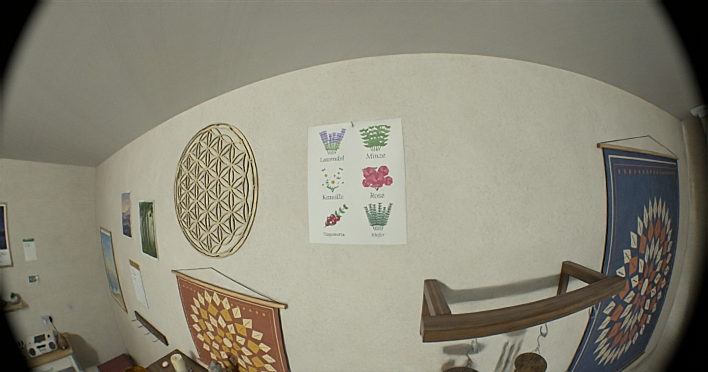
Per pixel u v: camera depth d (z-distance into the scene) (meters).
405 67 0.461
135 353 0.953
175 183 0.633
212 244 0.584
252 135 0.553
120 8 0.124
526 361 0.221
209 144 0.588
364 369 0.463
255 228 0.542
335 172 0.490
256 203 0.537
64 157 0.590
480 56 0.415
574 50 0.251
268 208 0.533
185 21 0.247
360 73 0.487
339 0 0.287
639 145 0.243
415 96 0.456
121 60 0.251
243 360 0.546
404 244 0.455
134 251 0.764
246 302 0.539
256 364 0.530
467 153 0.427
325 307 0.492
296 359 0.510
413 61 0.457
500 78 0.403
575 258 0.337
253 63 0.463
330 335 0.488
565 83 0.347
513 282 0.387
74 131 0.404
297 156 0.518
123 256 0.828
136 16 0.167
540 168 0.379
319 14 0.322
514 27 0.277
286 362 0.519
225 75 0.489
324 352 0.490
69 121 0.319
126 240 0.800
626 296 0.229
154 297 0.712
